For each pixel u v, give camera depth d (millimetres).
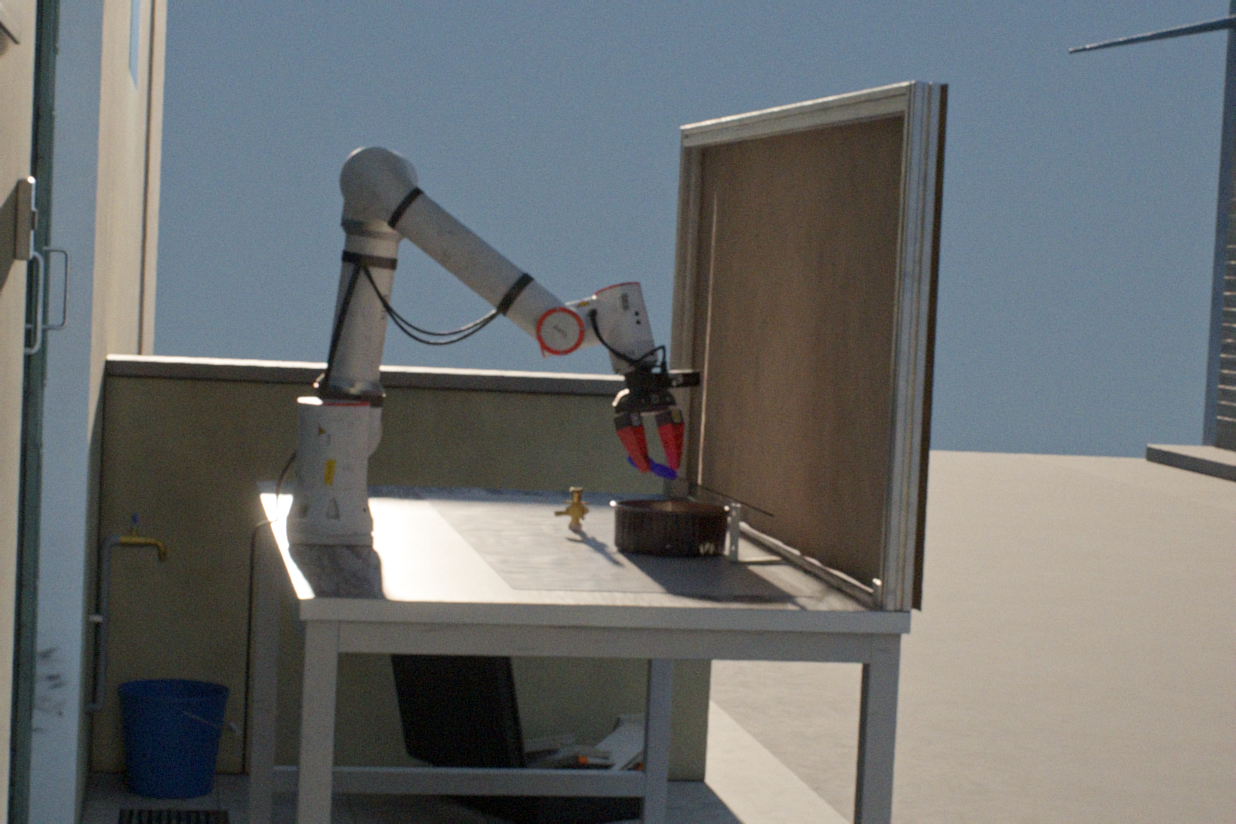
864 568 4041
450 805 6066
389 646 3648
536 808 5842
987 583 10896
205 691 6171
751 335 4903
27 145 2845
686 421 5388
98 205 5272
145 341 13465
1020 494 15355
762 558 4297
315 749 3639
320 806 3646
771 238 4746
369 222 4355
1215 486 16675
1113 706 7929
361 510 4263
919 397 3745
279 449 6256
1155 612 10217
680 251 5362
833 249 4313
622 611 3691
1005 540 12679
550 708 6406
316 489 4243
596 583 3909
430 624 3655
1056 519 13897
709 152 5329
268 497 4962
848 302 4198
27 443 5020
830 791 6443
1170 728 7589
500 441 6342
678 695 6457
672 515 4283
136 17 8770
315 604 3616
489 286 4239
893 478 3746
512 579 3907
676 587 3908
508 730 5766
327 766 3644
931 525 13240
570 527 4645
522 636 3679
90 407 5267
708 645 3726
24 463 5064
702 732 6473
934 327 3749
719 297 5175
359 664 6322
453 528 4574
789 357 4592
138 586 6223
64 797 5236
